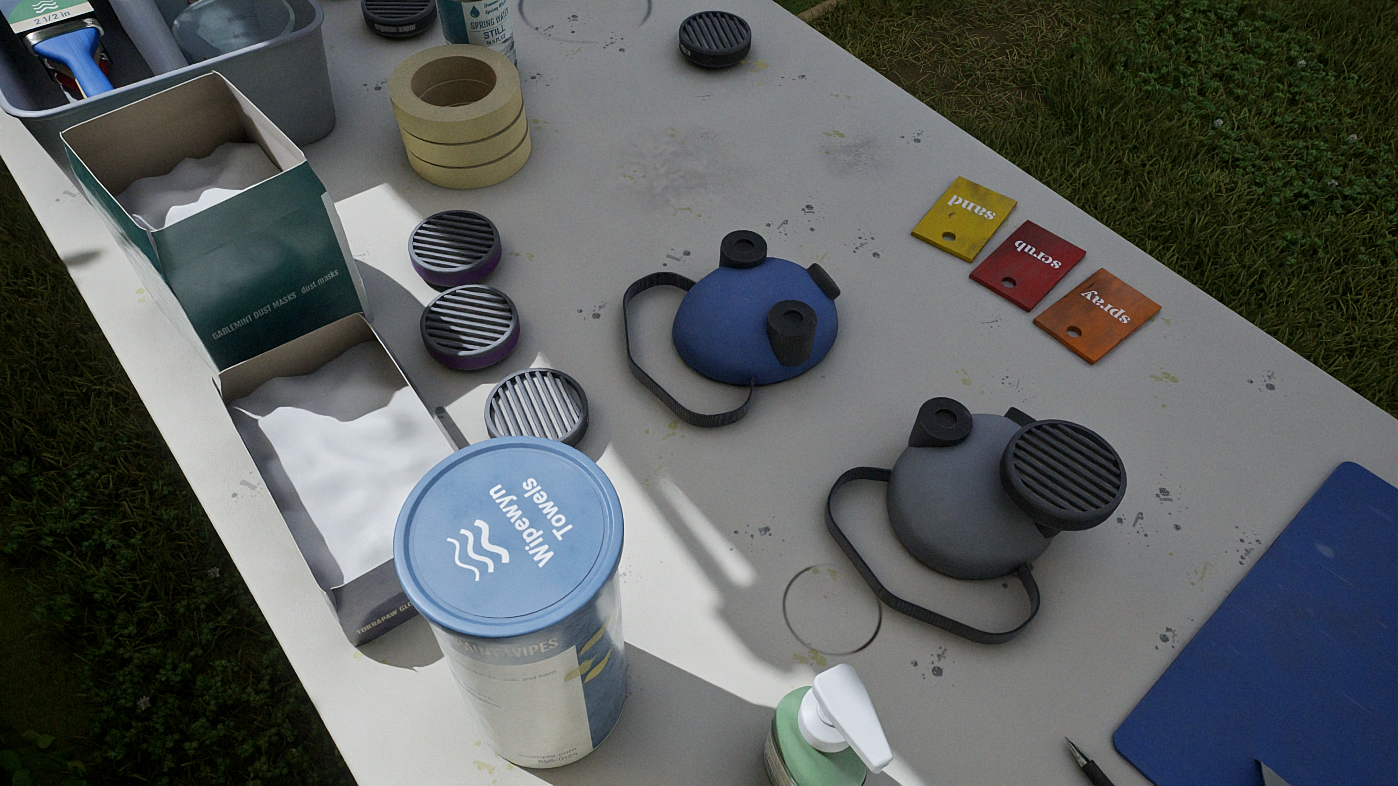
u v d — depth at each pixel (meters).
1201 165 2.097
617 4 1.086
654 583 0.657
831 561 0.671
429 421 0.701
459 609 0.424
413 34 1.027
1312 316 1.787
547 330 0.792
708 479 0.709
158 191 0.725
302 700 1.315
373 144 0.928
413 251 0.807
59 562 1.417
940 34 2.378
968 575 0.658
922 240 0.868
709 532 0.682
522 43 1.036
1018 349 0.793
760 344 0.740
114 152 0.708
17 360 1.659
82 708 1.333
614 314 0.805
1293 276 1.857
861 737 0.446
